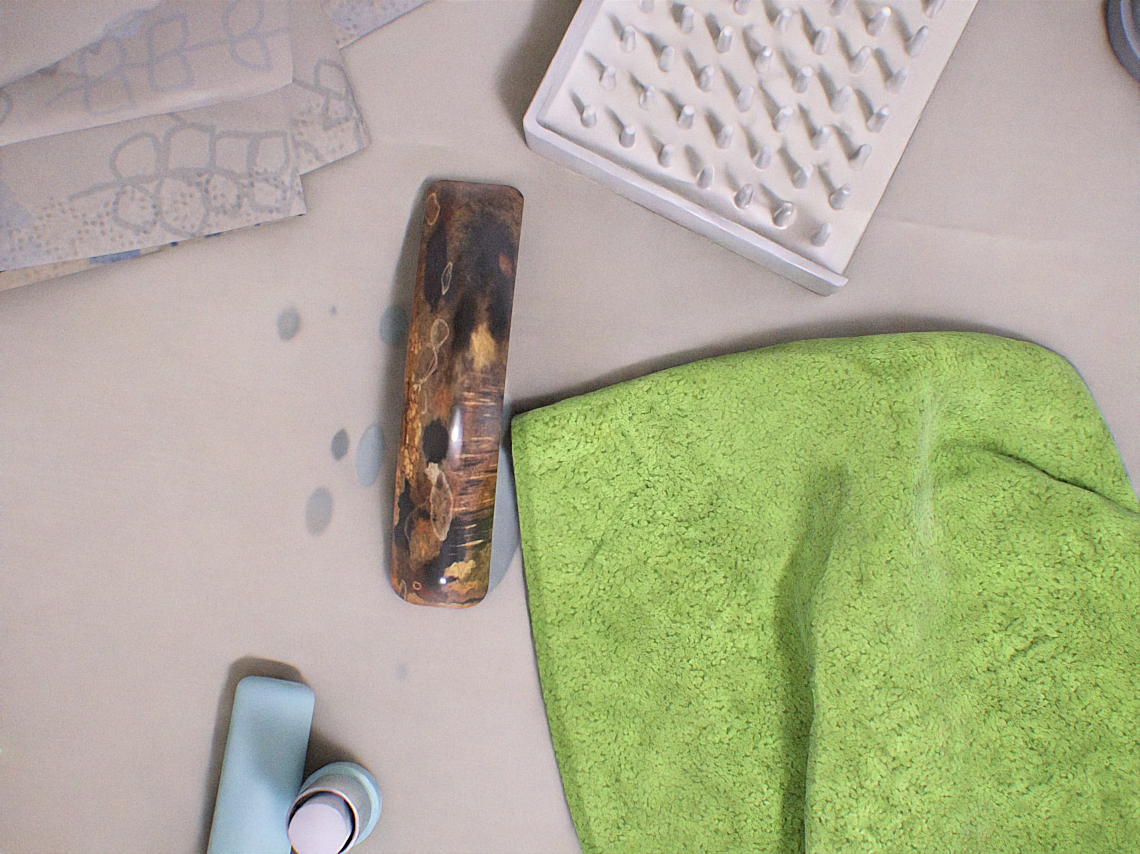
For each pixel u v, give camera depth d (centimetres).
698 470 68.1
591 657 68.3
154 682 68.5
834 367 66.5
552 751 68.5
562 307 69.1
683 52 68.5
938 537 67.1
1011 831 66.9
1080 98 69.5
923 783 65.5
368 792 66.4
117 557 68.6
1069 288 69.2
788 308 69.1
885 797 65.1
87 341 68.9
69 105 67.4
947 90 69.5
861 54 66.9
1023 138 69.4
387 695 68.5
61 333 68.9
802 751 67.3
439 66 69.4
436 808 68.4
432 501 66.3
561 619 68.4
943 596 66.8
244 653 68.5
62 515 68.7
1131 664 66.6
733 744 67.3
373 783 67.1
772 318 69.1
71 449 68.8
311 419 68.9
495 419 66.1
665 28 68.5
